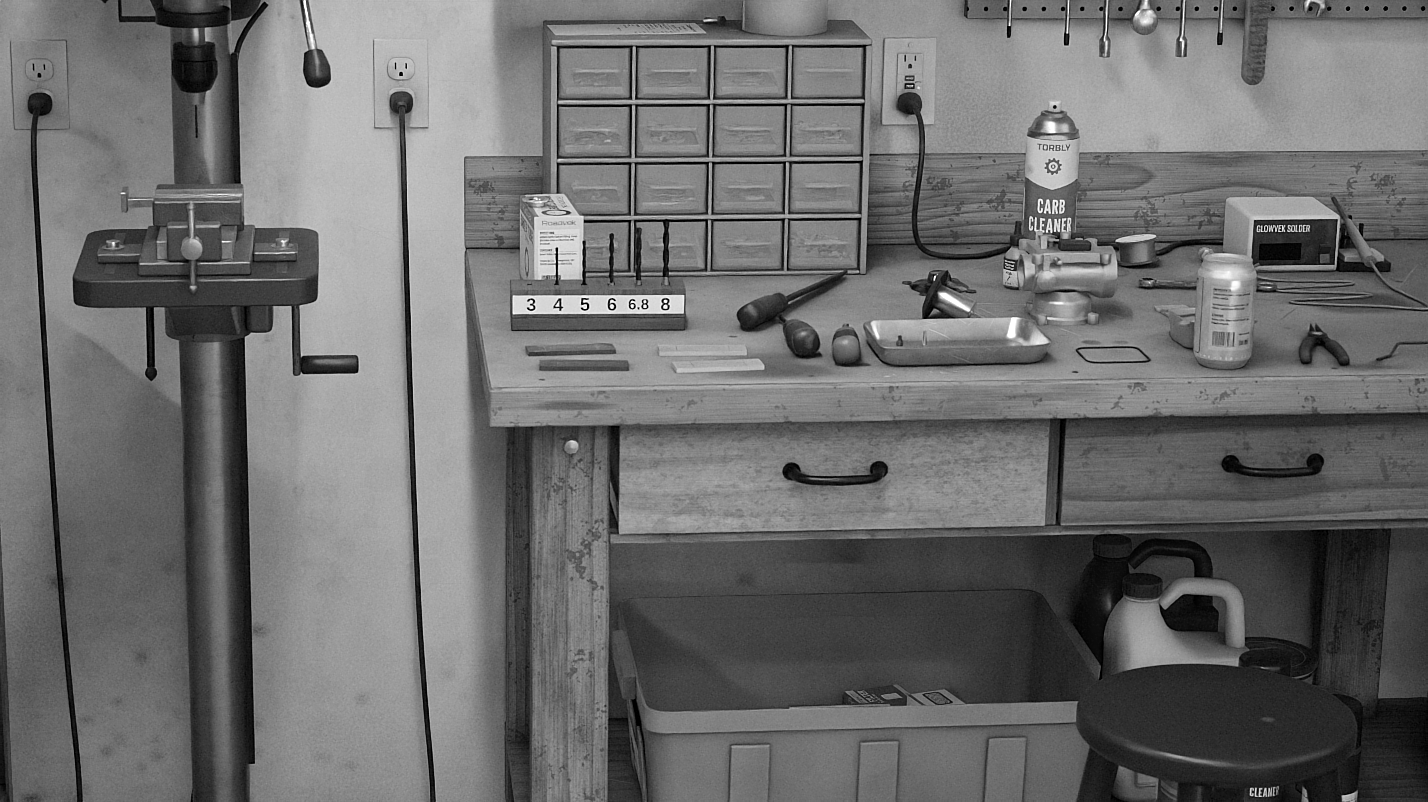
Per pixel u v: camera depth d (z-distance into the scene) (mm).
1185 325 3640
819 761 3826
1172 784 3893
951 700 4015
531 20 4062
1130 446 3617
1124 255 4069
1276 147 4219
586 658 3623
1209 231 4219
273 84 4047
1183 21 4104
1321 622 4307
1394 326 3792
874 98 4140
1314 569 4389
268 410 4162
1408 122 4230
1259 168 4203
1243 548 4369
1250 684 3413
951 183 4162
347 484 4201
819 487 3589
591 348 3613
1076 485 3623
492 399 3454
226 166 3764
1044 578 4348
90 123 4035
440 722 4306
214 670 3918
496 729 4318
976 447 3597
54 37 4001
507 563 4154
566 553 3587
